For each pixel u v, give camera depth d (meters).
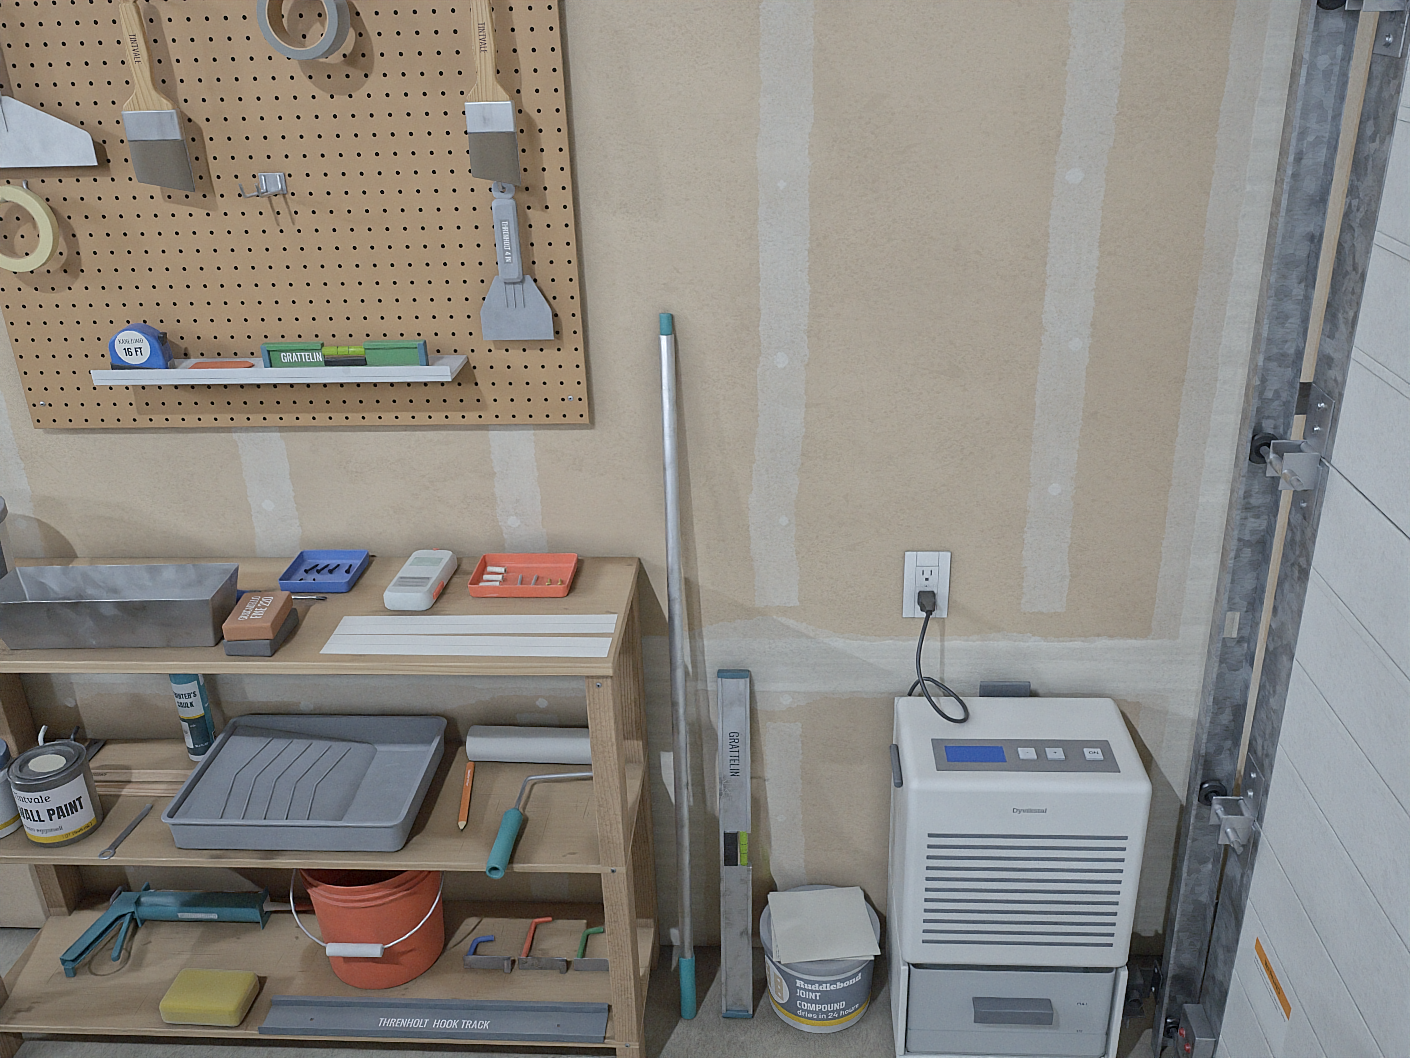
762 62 1.641
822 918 2.115
